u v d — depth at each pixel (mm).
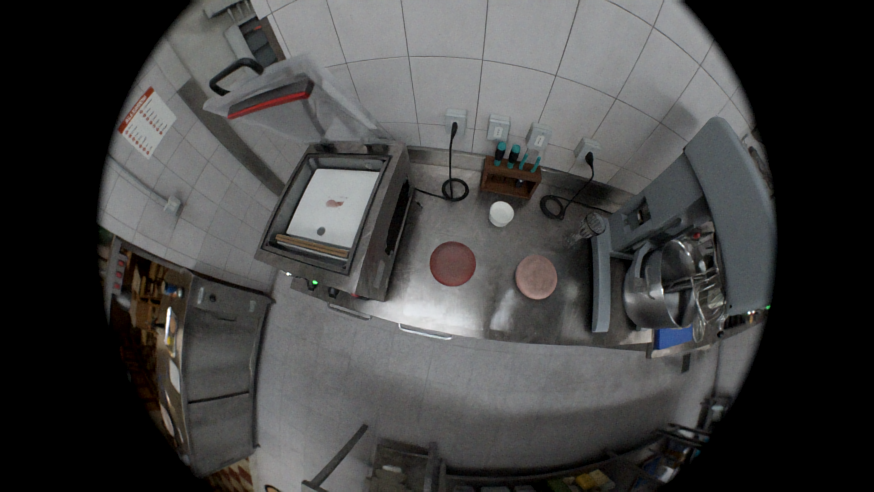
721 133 126
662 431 653
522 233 708
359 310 630
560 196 762
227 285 1006
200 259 809
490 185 774
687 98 223
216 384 726
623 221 556
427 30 358
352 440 881
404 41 392
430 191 787
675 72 193
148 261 1649
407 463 847
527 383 1219
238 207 1107
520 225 720
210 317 814
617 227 588
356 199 557
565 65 356
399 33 370
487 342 1363
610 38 234
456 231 721
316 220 539
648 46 190
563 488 541
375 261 510
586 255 664
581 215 726
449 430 1111
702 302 503
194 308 692
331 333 1413
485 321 604
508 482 725
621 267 634
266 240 469
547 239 695
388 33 371
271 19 266
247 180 1144
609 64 296
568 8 217
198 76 448
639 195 475
